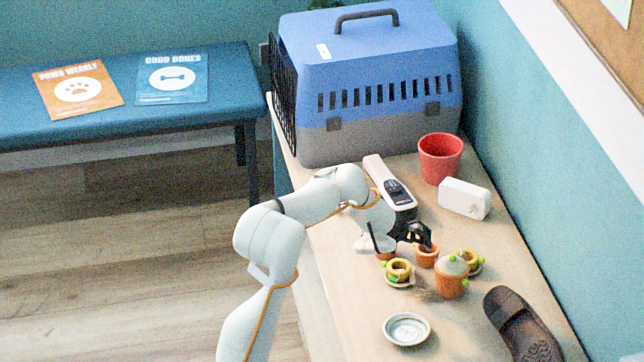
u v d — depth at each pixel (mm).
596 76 2136
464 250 2546
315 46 2777
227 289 3357
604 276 2218
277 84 2923
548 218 2487
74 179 3810
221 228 3589
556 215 2436
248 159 3481
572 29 2222
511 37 2578
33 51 3633
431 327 2401
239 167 3854
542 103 2435
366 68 2747
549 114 2402
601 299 2247
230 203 3693
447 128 2896
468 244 2621
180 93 3387
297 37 2814
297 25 2863
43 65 3539
